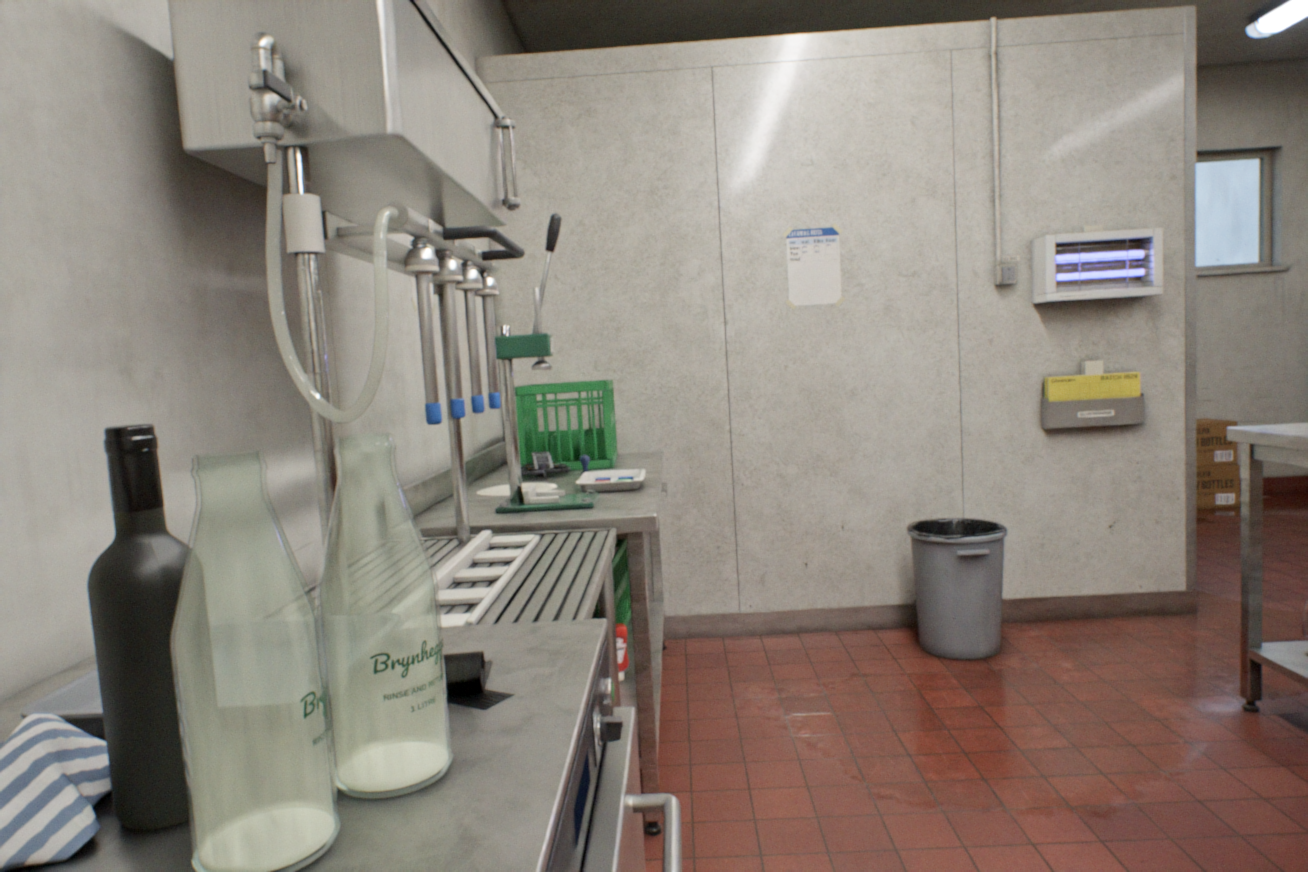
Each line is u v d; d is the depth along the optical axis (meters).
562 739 0.704
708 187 3.434
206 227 1.351
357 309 1.980
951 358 3.471
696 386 3.509
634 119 3.418
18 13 0.977
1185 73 3.342
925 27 3.355
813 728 2.665
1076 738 2.493
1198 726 2.523
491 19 3.804
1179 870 1.853
